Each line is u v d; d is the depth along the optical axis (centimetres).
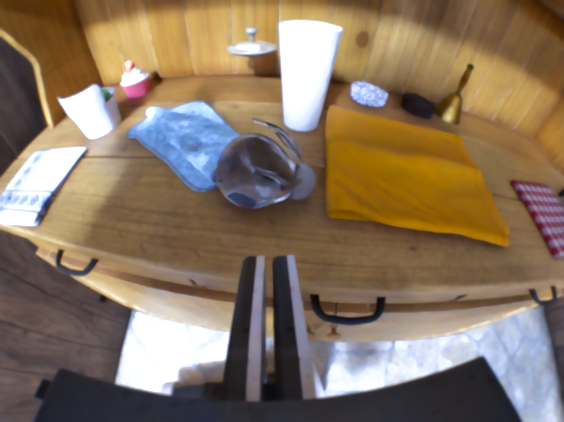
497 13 25.9
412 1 29.8
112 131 32.5
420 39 35.9
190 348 83.8
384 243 22.1
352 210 22.1
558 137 36.7
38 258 42.3
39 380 33.7
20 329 32.5
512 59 32.3
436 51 36.9
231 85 43.0
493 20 27.4
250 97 39.5
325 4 33.4
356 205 22.4
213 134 28.7
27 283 37.6
